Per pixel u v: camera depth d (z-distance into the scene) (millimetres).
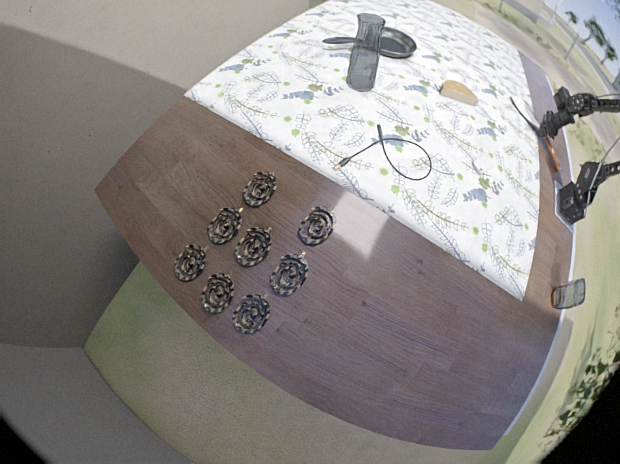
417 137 516
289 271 395
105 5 438
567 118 353
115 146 785
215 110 583
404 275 377
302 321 353
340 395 281
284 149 513
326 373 305
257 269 399
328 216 439
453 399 236
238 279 391
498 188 439
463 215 418
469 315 321
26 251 486
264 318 357
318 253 408
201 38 869
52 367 489
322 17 821
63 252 687
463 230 403
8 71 246
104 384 754
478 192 439
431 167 472
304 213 444
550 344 215
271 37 748
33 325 501
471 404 215
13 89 292
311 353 324
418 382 274
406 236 411
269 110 570
